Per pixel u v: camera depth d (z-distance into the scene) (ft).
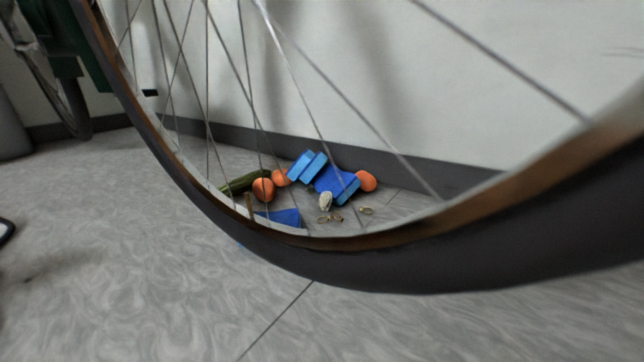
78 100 2.266
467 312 0.858
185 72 2.972
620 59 0.919
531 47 1.052
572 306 0.856
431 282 0.457
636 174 0.257
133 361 0.772
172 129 3.897
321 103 1.872
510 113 1.185
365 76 1.568
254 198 1.704
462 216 0.402
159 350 0.799
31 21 1.808
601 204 0.278
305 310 0.900
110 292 1.026
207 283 1.041
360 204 1.553
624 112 0.257
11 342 0.852
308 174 1.605
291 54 1.867
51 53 1.697
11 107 2.939
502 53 1.118
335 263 0.652
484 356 0.730
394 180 1.716
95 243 1.338
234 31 2.158
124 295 1.008
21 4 1.758
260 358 0.759
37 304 0.992
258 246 0.905
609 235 0.275
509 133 1.218
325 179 1.629
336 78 1.706
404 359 0.734
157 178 2.133
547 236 0.320
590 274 0.973
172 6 2.597
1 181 2.280
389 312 0.874
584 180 0.296
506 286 0.386
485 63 1.169
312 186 1.823
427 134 1.469
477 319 0.833
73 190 2.001
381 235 0.538
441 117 1.384
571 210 0.299
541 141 1.154
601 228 0.280
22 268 1.190
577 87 1.015
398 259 0.513
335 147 1.934
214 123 2.983
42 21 1.692
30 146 3.119
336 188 1.513
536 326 0.801
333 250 0.651
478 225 0.394
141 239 1.348
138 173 2.269
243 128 2.634
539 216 0.329
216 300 0.961
